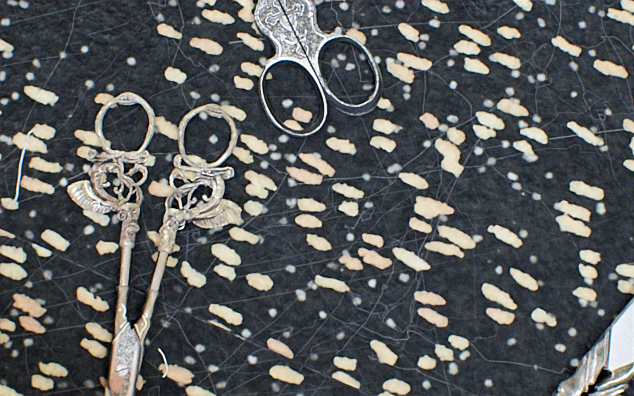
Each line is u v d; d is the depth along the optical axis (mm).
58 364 624
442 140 654
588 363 621
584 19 672
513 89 662
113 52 661
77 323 628
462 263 640
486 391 625
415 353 629
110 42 663
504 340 631
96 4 667
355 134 654
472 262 640
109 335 627
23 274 633
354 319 632
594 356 622
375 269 638
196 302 632
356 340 630
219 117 654
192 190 642
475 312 634
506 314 634
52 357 624
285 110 656
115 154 645
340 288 635
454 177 650
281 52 659
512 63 665
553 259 641
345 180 648
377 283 637
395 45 666
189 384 623
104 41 663
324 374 627
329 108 657
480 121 657
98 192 640
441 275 638
